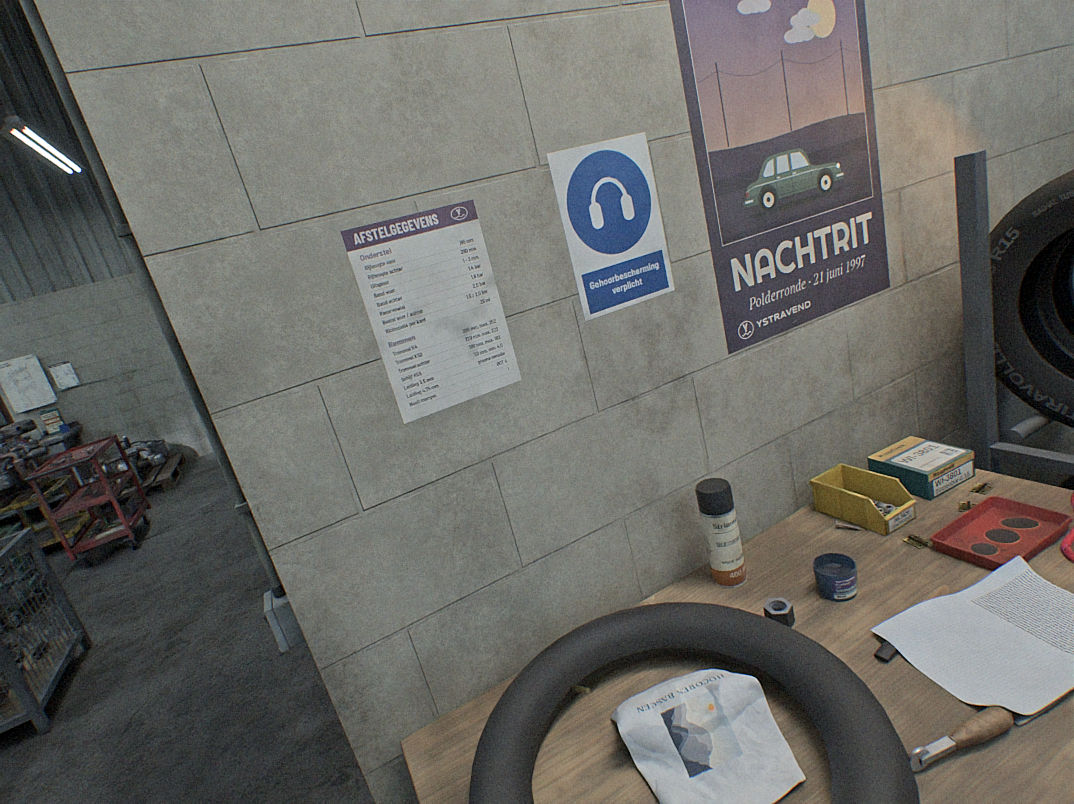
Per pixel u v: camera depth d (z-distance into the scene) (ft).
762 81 3.615
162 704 8.995
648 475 3.672
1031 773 2.199
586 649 3.106
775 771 2.451
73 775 7.991
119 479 16.514
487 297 3.056
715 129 3.516
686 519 3.856
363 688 3.071
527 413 3.253
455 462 3.112
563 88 3.076
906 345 4.567
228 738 7.886
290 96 2.550
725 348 3.793
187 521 17.135
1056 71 4.897
